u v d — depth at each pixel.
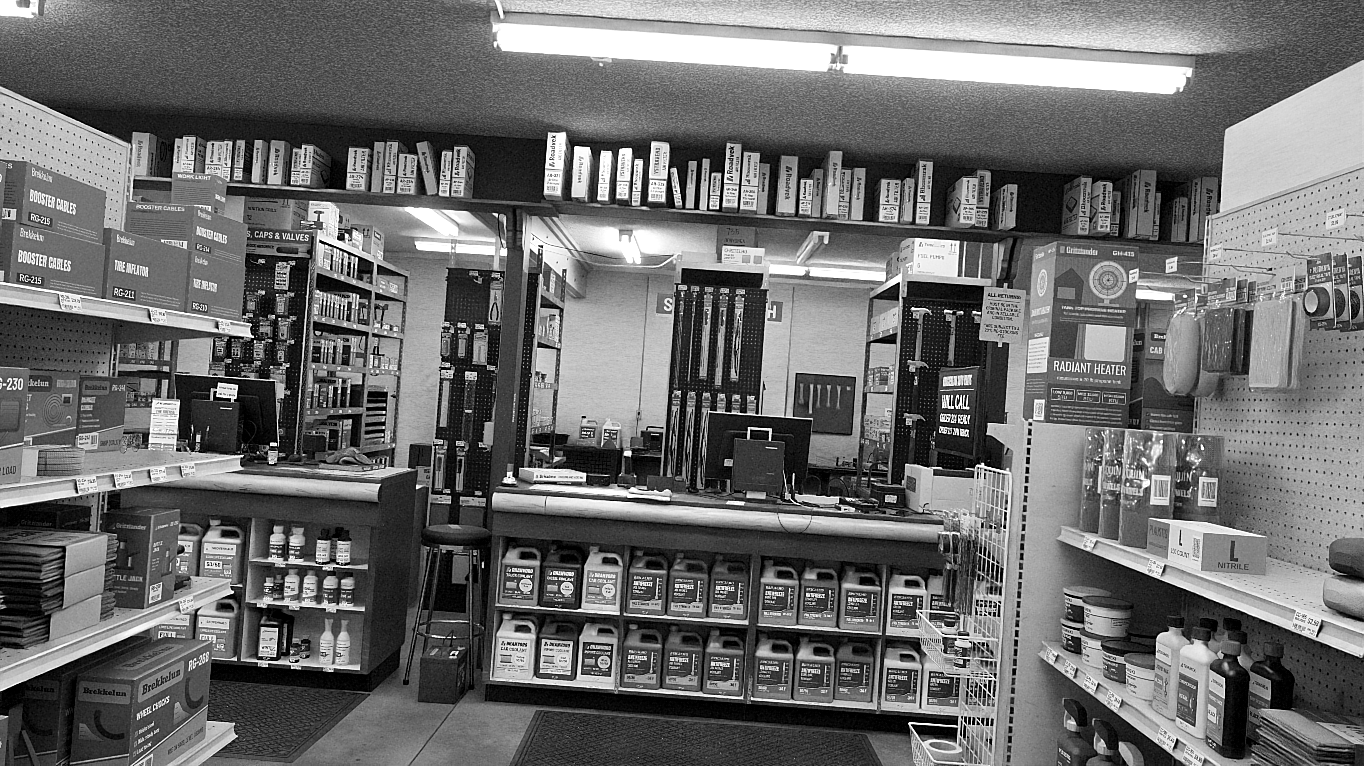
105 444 2.575
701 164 5.294
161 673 2.338
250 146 5.152
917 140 4.817
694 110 4.580
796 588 4.677
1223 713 1.810
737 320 6.353
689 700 4.729
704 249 8.825
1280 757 1.646
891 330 6.664
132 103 5.173
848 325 10.451
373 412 8.124
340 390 7.343
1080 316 2.866
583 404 10.482
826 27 3.467
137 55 4.347
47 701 2.218
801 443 4.970
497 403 5.288
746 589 4.724
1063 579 2.682
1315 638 1.554
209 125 5.342
